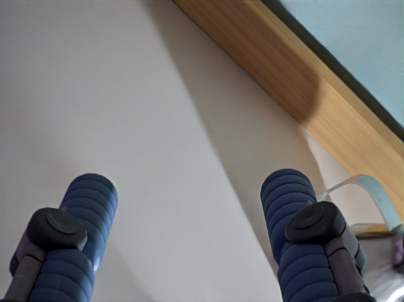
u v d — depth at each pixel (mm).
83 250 183
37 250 170
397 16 575
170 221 555
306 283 158
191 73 621
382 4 576
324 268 161
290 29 644
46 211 179
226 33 633
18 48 550
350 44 619
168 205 560
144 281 525
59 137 537
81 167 537
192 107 608
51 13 577
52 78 554
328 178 649
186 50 629
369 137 621
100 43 588
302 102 637
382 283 510
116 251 523
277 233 185
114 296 509
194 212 568
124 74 588
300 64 610
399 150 620
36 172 517
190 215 565
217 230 572
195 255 553
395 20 579
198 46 637
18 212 499
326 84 610
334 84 613
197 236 561
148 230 543
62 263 166
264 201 208
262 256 582
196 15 638
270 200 202
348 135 633
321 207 178
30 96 539
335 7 603
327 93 615
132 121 574
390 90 627
